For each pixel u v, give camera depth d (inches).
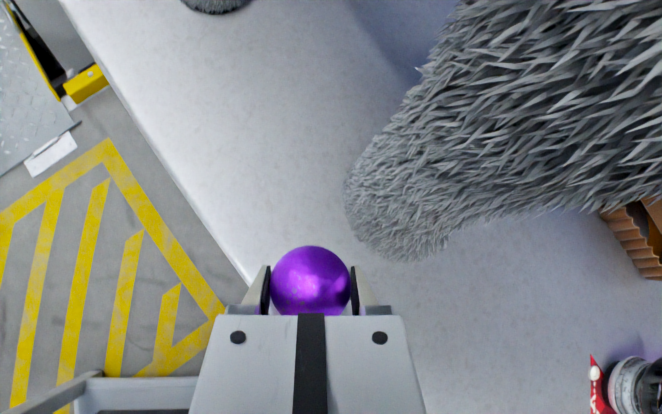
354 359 5.53
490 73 4.07
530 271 12.17
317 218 11.10
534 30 3.17
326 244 11.01
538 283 12.15
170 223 40.35
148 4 11.27
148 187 40.54
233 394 4.91
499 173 4.82
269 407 4.76
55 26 40.59
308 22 12.22
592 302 12.48
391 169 7.26
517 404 11.26
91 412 30.28
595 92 3.19
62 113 39.65
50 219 37.77
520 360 11.54
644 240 12.02
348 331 6.03
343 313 10.75
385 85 12.32
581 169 3.90
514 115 3.83
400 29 12.87
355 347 5.74
